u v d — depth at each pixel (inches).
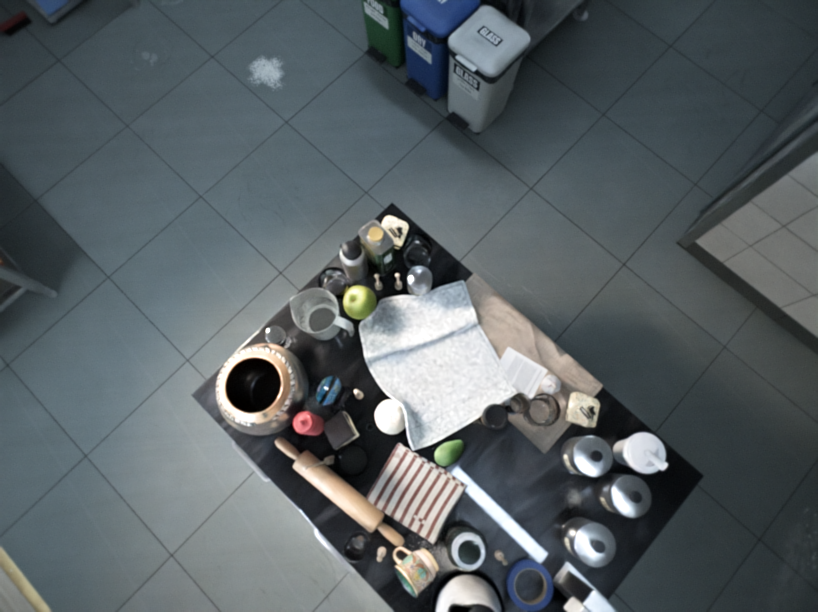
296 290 96.69
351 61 109.20
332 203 101.06
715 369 92.77
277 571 84.70
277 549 85.53
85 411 91.21
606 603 45.27
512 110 106.15
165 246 98.92
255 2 113.06
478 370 58.28
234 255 98.42
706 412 90.89
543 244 98.82
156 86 107.80
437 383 57.95
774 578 84.27
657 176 102.34
